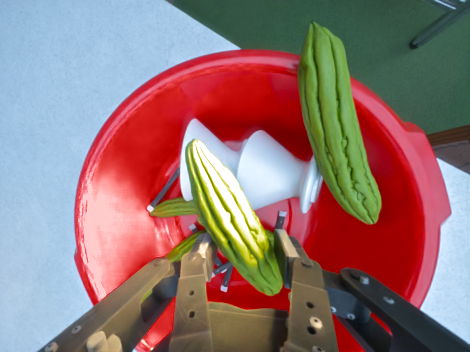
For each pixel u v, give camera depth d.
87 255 0.216
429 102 0.950
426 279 0.160
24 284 0.415
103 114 0.340
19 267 0.412
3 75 0.363
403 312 0.060
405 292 0.167
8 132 0.376
